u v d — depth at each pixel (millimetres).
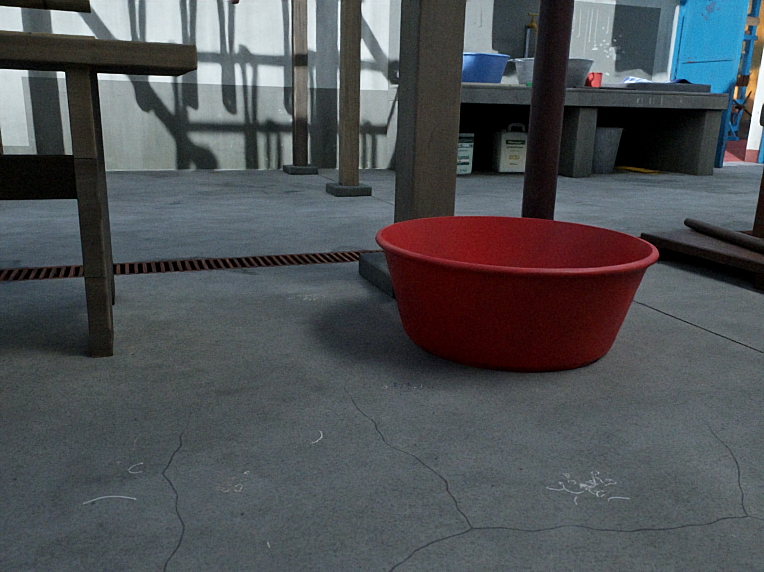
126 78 3470
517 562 584
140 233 1935
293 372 977
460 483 703
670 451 782
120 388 909
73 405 856
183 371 970
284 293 1375
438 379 966
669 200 2956
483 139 4257
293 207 2483
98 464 721
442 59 1321
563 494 689
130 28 3420
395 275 1064
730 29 4204
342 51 2719
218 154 3721
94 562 571
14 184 1074
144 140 3573
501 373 994
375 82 3924
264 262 1687
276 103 3760
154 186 2950
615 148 4040
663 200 2951
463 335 990
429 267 970
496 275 920
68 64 904
